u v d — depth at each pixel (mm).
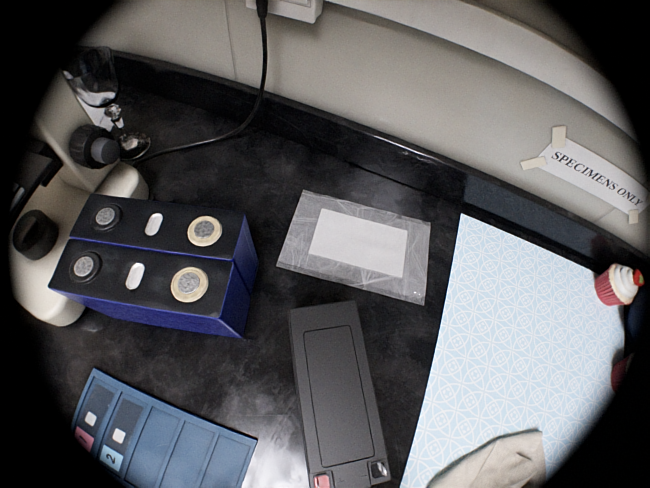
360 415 215
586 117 275
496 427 302
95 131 267
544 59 236
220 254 241
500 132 338
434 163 396
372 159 434
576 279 412
